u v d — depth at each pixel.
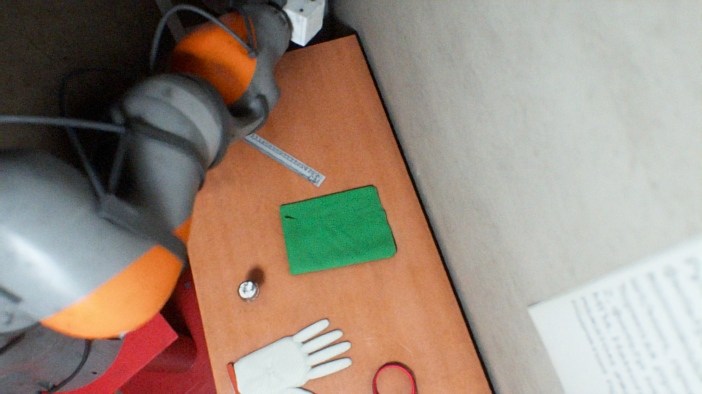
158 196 0.555
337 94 1.196
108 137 0.568
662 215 0.396
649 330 0.452
